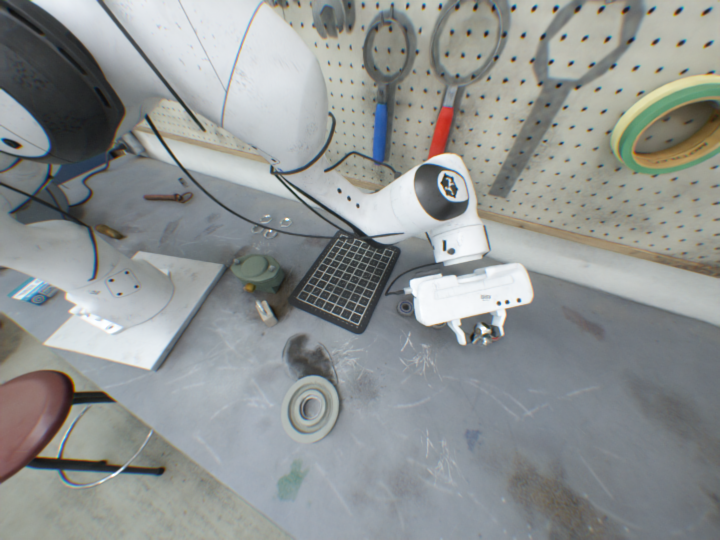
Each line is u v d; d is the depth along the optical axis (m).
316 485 0.373
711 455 0.387
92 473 1.065
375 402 0.443
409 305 0.554
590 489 0.365
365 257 0.660
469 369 0.476
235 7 0.162
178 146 0.912
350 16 0.383
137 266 0.513
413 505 0.358
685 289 0.504
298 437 0.391
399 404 0.440
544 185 0.448
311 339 0.521
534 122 0.385
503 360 0.485
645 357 0.484
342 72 0.450
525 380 0.461
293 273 0.634
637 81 0.309
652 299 0.553
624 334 0.514
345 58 0.431
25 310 0.580
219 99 0.185
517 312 0.551
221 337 0.528
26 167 0.303
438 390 0.453
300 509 0.357
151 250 0.697
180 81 0.177
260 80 0.180
